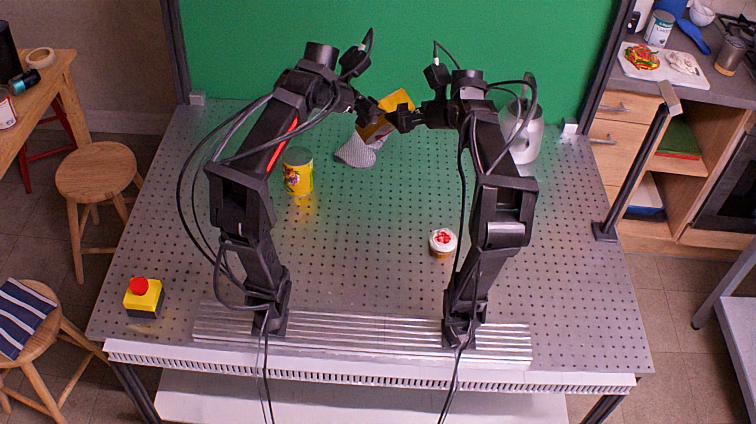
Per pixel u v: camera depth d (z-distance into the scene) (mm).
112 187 1896
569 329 1290
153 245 1368
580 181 1619
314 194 1515
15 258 2210
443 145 1678
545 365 1225
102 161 1980
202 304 1241
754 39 1832
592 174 1643
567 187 1598
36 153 2627
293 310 1243
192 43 1614
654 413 1955
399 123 1180
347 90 1124
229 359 1190
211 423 1614
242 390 1692
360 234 1436
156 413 1564
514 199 931
